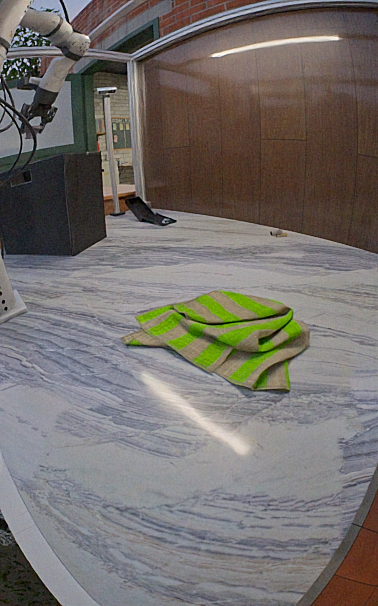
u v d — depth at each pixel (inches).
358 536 15.61
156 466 7.58
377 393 9.06
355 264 22.27
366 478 5.75
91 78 78.59
